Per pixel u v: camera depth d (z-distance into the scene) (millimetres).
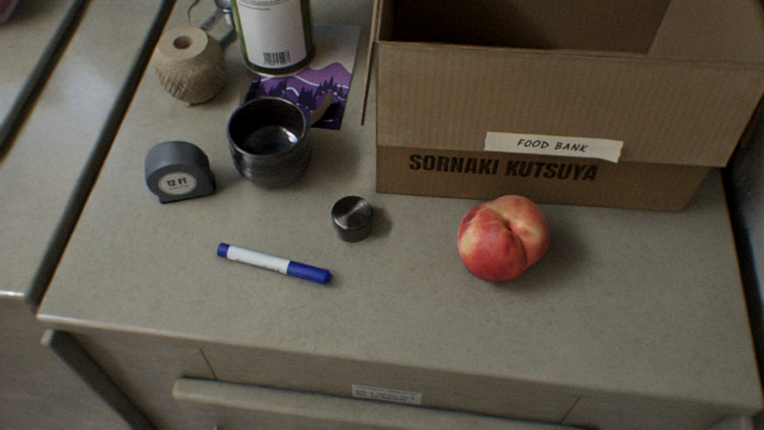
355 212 747
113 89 885
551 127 654
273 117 811
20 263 741
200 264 742
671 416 733
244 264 742
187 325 702
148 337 708
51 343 726
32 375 955
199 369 802
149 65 910
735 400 661
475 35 917
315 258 747
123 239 759
